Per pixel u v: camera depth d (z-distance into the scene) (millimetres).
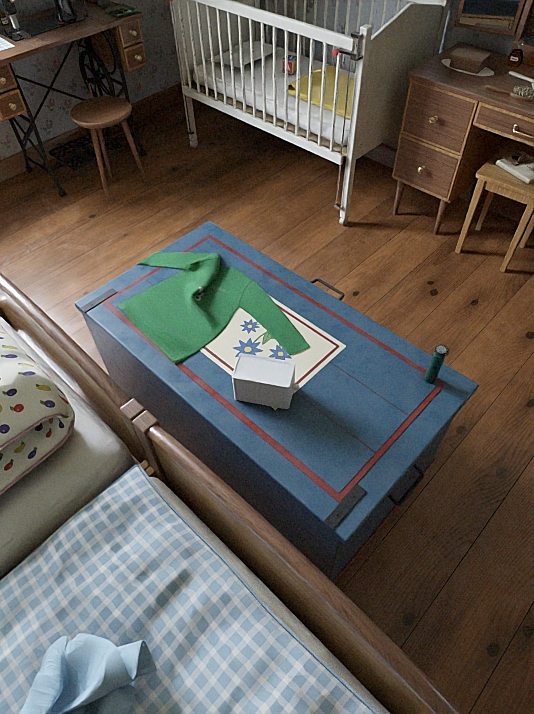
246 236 2663
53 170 3120
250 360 1301
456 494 1738
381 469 1210
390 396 1340
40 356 1603
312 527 1225
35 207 2875
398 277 2435
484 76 2125
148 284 1638
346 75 2731
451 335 2194
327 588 927
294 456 1236
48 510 1252
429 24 2278
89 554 1086
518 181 2154
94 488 1320
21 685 922
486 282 2398
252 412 1319
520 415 1931
